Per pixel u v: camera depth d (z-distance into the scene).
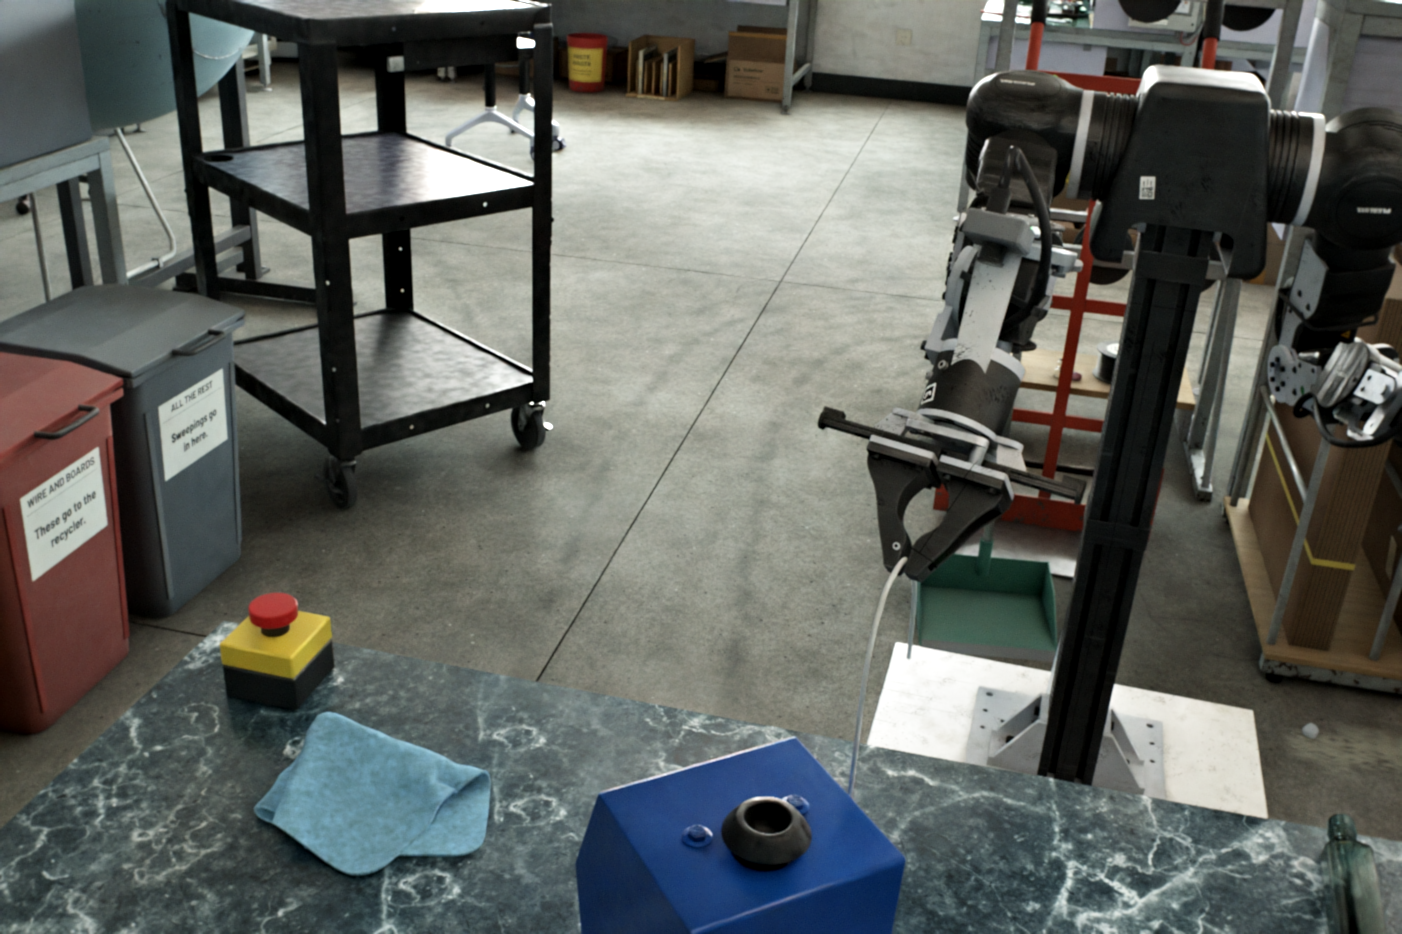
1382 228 1.140
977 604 2.730
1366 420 1.181
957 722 1.581
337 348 2.760
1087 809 1.057
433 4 2.785
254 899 0.925
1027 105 1.176
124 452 2.359
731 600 2.705
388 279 3.565
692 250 4.894
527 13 2.791
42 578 2.130
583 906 0.853
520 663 2.468
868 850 0.756
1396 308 2.235
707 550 2.886
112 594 2.336
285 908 0.919
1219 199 1.153
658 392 3.666
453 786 1.026
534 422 3.238
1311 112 2.878
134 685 2.343
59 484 2.129
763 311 4.320
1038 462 3.122
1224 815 1.057
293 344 3.327
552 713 1.137
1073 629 1.396
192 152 3.072
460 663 2.458
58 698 2.230
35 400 2.111
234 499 2.685
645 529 2.957
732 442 3.395
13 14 2.520
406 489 3.073
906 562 0.826
